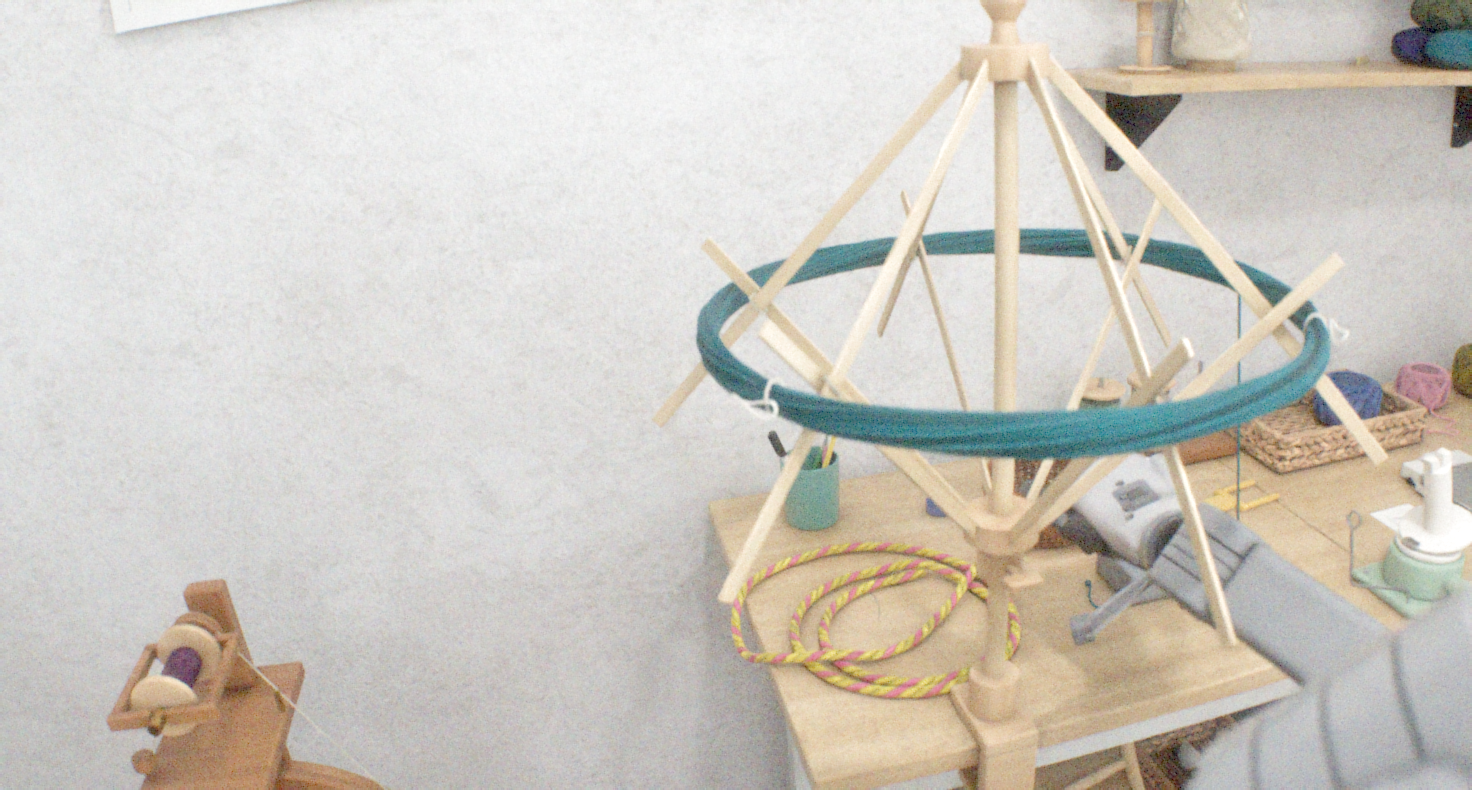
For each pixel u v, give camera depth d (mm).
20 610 1357
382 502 1411
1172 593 765
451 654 1520
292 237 1259
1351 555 1025
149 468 1325
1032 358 1529
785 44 1295
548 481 1449
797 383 1469
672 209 1345
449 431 1394
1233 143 1466
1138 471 944
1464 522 1040
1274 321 745
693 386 937
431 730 1562
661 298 1386
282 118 1205
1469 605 227
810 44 1300
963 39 1335
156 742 1479
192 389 1300
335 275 1288
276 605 1436
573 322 1374
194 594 1071
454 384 1372
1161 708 986
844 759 950
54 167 1162
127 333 1256
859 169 1373
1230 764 263
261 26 1160
